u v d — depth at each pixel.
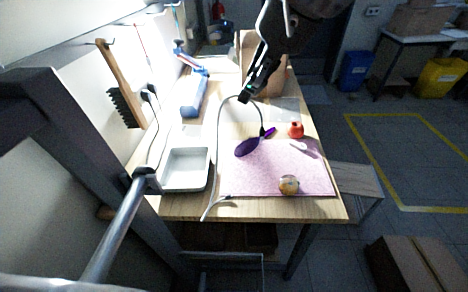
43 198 0.440
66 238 0.494
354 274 1.202
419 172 1.746
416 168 1.779
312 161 0.696
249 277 1.203
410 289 0.928
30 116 0.196
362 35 2.550
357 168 1.320
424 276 0.964
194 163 0.706
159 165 0.709
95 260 0.232
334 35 2.780
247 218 0.559
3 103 0.185
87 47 0.510
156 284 0.958
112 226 0.261
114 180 0.305
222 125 0.871
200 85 1.018
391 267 1.037
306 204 0.580
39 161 0.431
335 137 2.114
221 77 1.231
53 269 0.465
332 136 2.127
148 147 0.772
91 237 0.569
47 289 0.453
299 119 0.887
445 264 0.999
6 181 0.376
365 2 2.314
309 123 0.863
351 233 1.377
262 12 0.241
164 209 0.581
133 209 0.287
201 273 0.748
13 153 0.387
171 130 0.856
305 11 0.215
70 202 0.503
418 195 1.581
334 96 2.735
